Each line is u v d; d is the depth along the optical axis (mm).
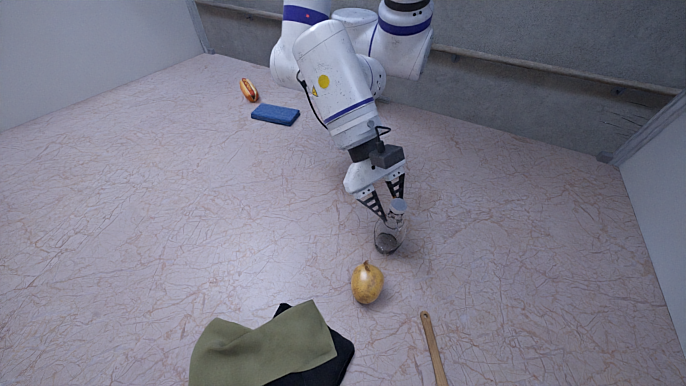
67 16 874
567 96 1479
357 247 579
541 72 1463
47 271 523
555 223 640
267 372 404
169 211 635
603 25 1230
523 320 482
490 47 1499
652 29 1166
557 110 1547
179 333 452
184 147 809
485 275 541
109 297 491
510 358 439
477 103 1740
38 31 830
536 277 541
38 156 762
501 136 896
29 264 532
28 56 830
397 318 478
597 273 551
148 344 439
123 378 407
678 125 648
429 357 437
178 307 482
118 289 502
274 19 2056
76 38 912
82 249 558
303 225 617
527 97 1577
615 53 1273
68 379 404
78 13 894
